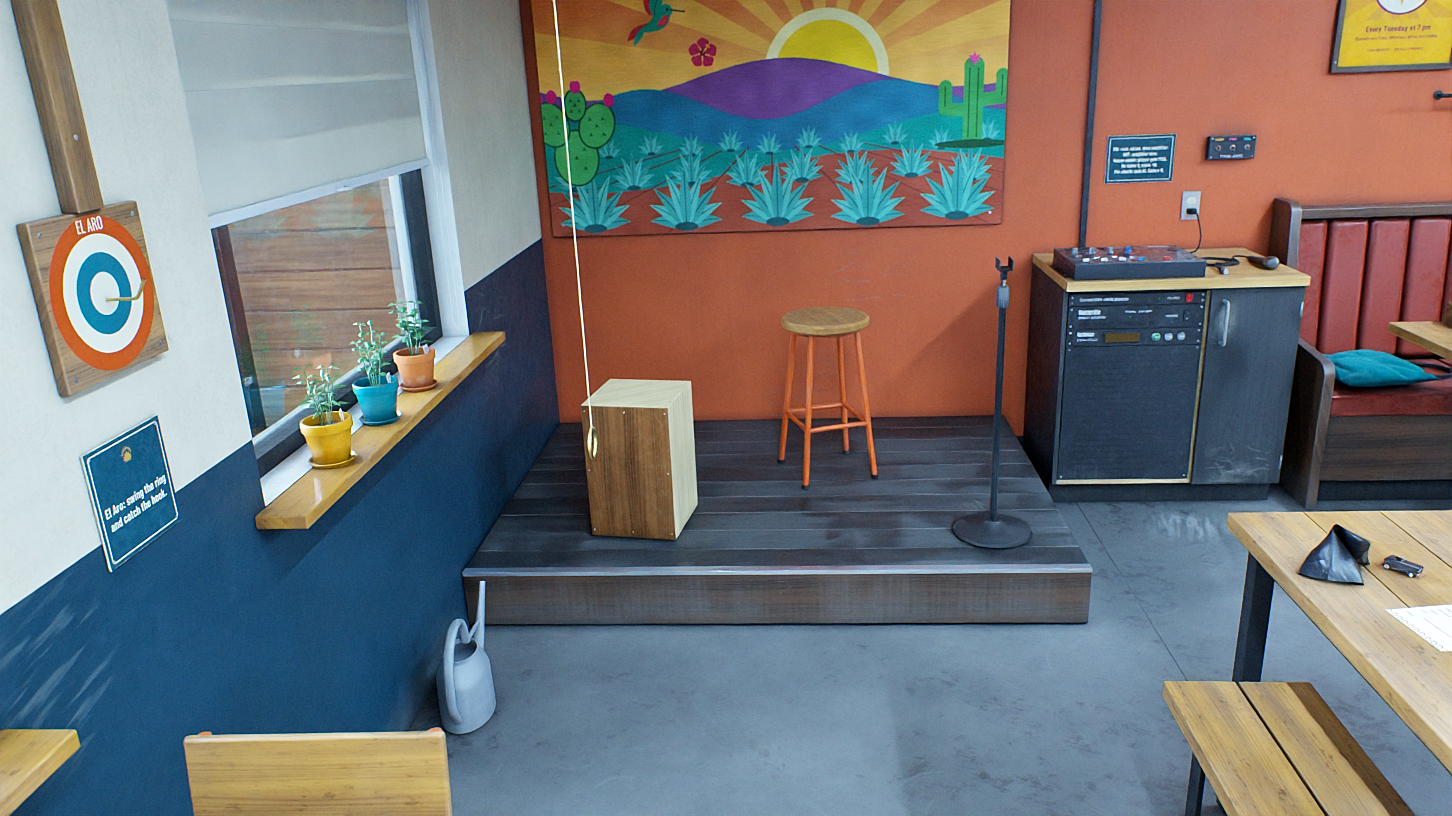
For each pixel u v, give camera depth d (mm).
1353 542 1970
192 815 1874
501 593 3365
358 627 2579
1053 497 4155
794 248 4411
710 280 4478
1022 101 4164
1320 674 2966
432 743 1468
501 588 3359
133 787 1713
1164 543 3781
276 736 1479
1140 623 3266
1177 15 4027
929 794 2553
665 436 3382
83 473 1608
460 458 3362
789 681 3040
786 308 4496
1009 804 2507
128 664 1706
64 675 1559
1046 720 2815
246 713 2060
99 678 1635
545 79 4235
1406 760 2601
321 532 2391
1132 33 4058
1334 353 4281
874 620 3309
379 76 2914
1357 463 3976
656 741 2796
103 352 1631
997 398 3310
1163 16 4031
